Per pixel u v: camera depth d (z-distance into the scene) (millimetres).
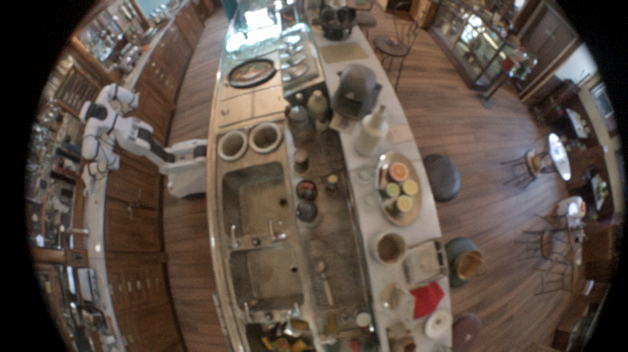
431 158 1082
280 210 1229
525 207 1759
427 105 2064
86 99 769
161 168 1295
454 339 821
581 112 1286
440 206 1786
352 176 731
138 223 1338
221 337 1496
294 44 937
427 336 583
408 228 685
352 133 772
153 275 1375
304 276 913
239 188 1256
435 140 1953
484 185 1832
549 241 1205
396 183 721
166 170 1353
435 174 1052
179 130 2033
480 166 1885
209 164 1028
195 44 2437
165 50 1630
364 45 912
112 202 1023
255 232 1198
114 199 1067
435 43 2419
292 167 1034
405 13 2604
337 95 726
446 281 634
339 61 872
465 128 2001
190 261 1676
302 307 877
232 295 886
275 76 1154
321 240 952
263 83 1141
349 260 929
